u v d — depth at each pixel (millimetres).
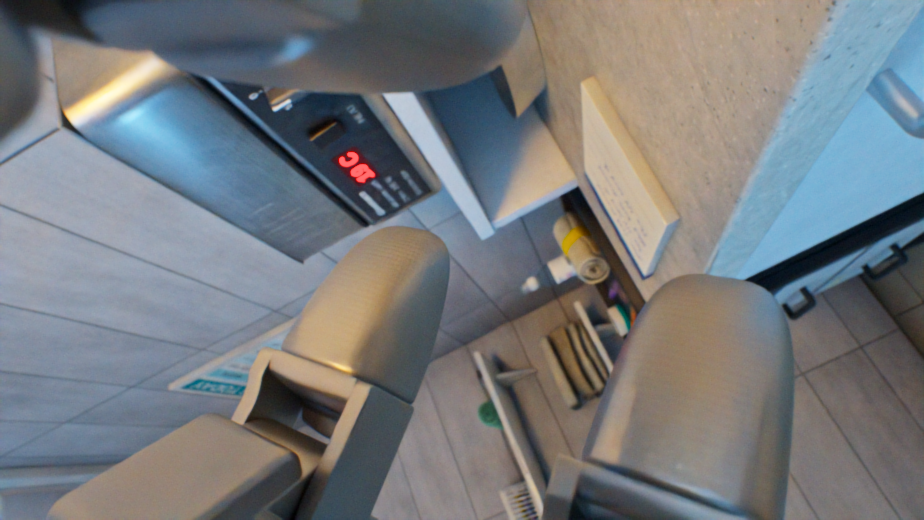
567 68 368
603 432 62
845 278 950
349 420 77
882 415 1570
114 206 721
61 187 660
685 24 180
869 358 1623
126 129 332
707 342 63
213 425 77
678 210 283
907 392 1571
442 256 96
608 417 63
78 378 1072
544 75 453
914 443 1529
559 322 1911
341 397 80
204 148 370
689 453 56
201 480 66
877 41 134
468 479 1828
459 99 629
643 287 490
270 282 1050
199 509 62
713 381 60
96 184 677
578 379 1604
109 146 338
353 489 79
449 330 1760
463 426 1888
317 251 543
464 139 610
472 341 1976
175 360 1172
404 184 501
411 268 89
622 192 348
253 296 1070
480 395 1906
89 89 316
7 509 1391
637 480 58
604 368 1593
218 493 64
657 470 57
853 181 347
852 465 1552
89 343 980
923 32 198
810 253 713
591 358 1621
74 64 326
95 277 830
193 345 1146
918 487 1496
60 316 878
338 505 76
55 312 864
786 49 136
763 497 54
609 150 327
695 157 227
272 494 69
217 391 1386
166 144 354
